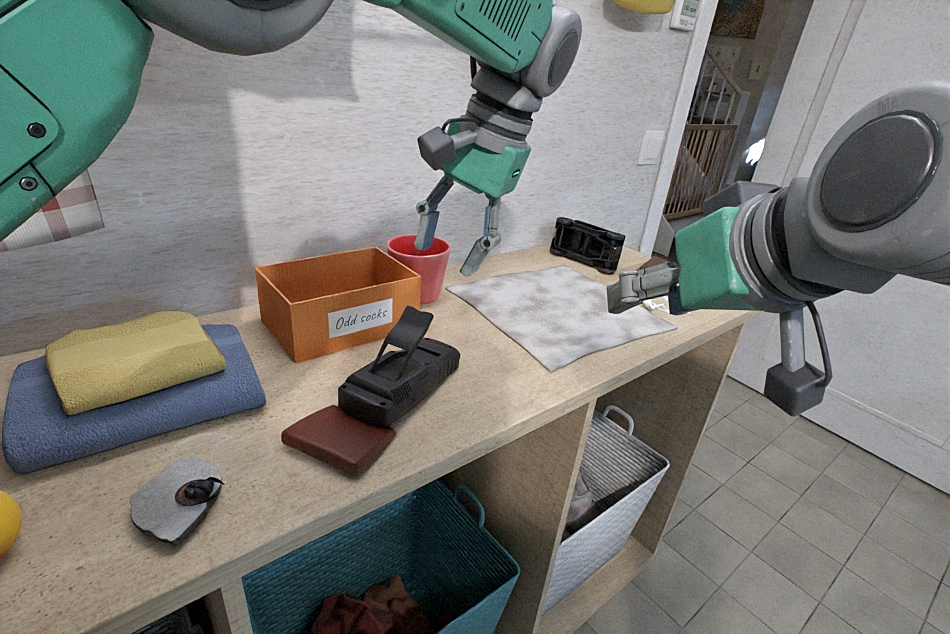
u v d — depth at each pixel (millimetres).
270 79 703
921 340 1836
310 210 822
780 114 2054
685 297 319
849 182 210
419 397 624
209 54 646
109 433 502
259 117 715
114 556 422
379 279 871
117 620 384
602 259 1099
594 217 1315
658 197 1443
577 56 1043
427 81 855
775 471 1906
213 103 672
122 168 640
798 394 286
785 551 1584
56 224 300
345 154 819
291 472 521
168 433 552
